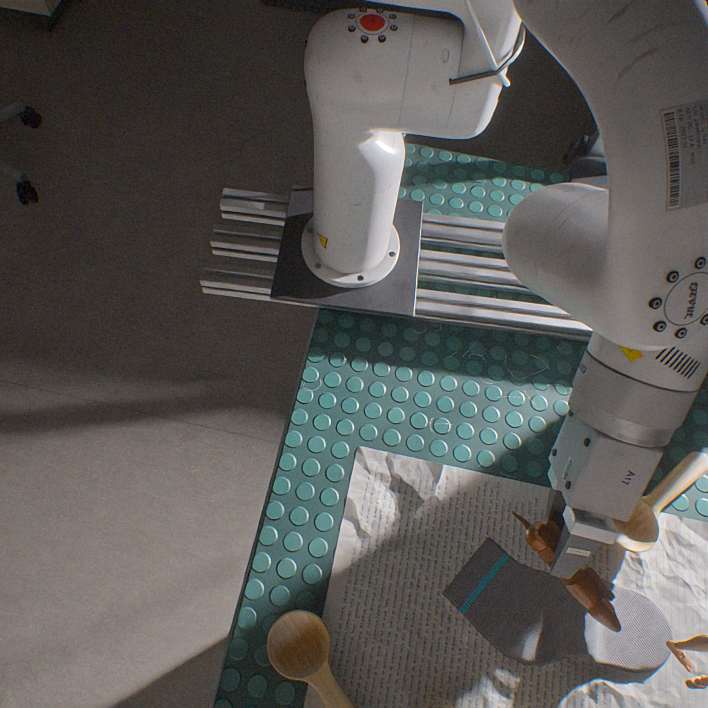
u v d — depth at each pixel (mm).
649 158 270
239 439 1533
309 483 689
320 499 682
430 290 771
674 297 298
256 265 1757
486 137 2010
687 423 740
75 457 1495
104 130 1952
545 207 370
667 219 280
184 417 1551
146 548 1411
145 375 1596
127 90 2032
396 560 657
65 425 1529
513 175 898
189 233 1795
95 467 1487
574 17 282
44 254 1742
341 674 608
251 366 1620
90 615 1346
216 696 596
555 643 625
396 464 702
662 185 273
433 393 743
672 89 266
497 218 862
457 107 512
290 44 2161
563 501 489
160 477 1483
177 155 1921
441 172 894
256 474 1497
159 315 1674
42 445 1504
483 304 765
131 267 1736
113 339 1637
